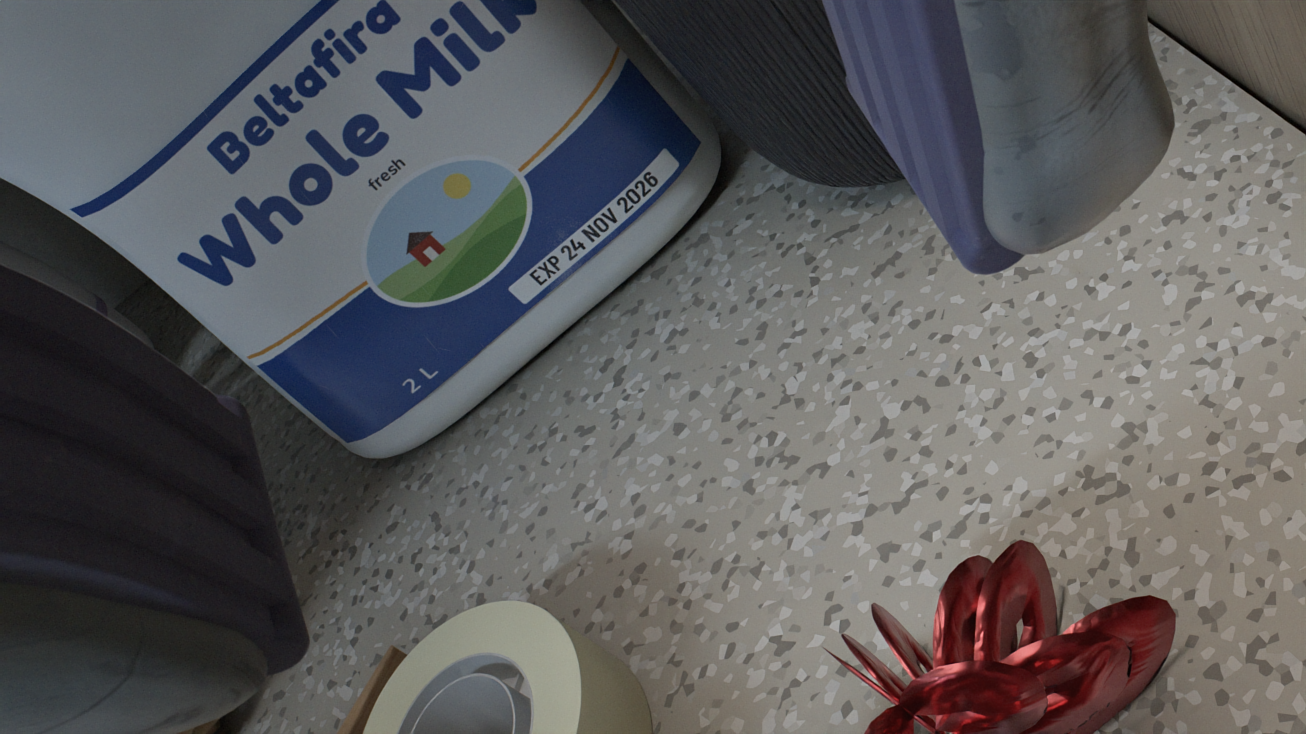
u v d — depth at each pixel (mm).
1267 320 229
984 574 185
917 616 214
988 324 252
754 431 255
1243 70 270
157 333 379
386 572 265
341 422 270
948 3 51
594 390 279
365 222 251
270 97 228
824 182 286
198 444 56
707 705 216
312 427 309
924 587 217
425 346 270
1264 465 210
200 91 218
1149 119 64
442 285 268
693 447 257
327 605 265
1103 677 175
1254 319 231
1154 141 66
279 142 233
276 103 230
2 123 203
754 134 275
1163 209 257
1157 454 219
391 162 250
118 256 401
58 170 211
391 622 254
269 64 226
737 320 278
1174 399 225
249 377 337
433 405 278
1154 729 187
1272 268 237
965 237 66
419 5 242
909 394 247
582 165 278
